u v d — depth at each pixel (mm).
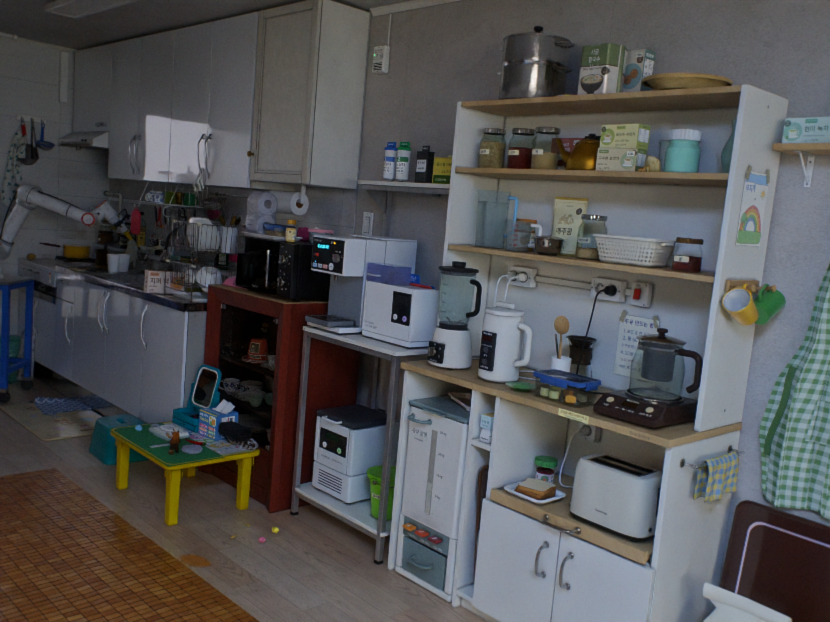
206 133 4332
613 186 2808
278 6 3876
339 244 3278
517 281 3083
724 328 2333
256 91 3956
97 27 4809
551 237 2781
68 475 3827
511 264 3152
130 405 4363
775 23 2425
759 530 2428
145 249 5332
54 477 3771
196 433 3738
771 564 2392
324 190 4060
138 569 2933
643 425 2313
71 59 5658
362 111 3827
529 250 3011
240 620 2641
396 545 3111
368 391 3855
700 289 2583
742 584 2443
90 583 2805
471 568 2888
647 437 2259
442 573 2906
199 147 4391
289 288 3469
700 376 2352
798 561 2341
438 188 3202
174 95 4585
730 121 2501
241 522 3444
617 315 2808
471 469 2804
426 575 2967
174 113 4590
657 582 2288
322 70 3639
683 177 2348
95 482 3766
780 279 2429
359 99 3804
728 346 2368
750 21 2479
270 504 3562
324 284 3585
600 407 2416
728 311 2250
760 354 2478
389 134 3702
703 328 2579
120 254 5134
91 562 2957
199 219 4025
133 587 2799
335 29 3653
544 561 2537
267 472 3629
